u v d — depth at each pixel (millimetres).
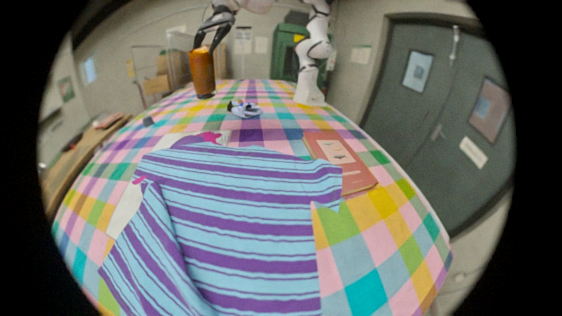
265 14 1373
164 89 1230
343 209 208
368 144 415
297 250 149
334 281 108
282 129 428
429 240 109
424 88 647
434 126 618
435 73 464
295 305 83
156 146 293
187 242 131
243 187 232
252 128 416
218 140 345
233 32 1506
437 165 595
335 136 380
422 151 781
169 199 179
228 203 201
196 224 158
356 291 88
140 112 1882
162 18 887
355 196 232
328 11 370
